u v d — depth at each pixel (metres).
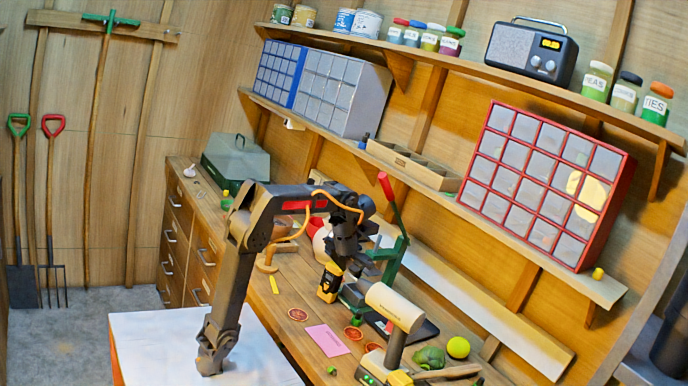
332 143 1.886
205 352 0.827
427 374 0.985
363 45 1.490
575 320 0.976
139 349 0.838
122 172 2.046
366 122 1.535
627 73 0.727
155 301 2.301
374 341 1.132
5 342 1.427
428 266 1.368
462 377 1.047
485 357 1.169
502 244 1.189
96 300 2.100
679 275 0.742
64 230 1.960
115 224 2.141
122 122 1.933
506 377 1.139
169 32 1.817
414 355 1.100
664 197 0.787
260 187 0.759
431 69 1.420
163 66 1.933
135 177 2.067
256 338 1.018
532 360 1.031
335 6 1.888
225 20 2.008
